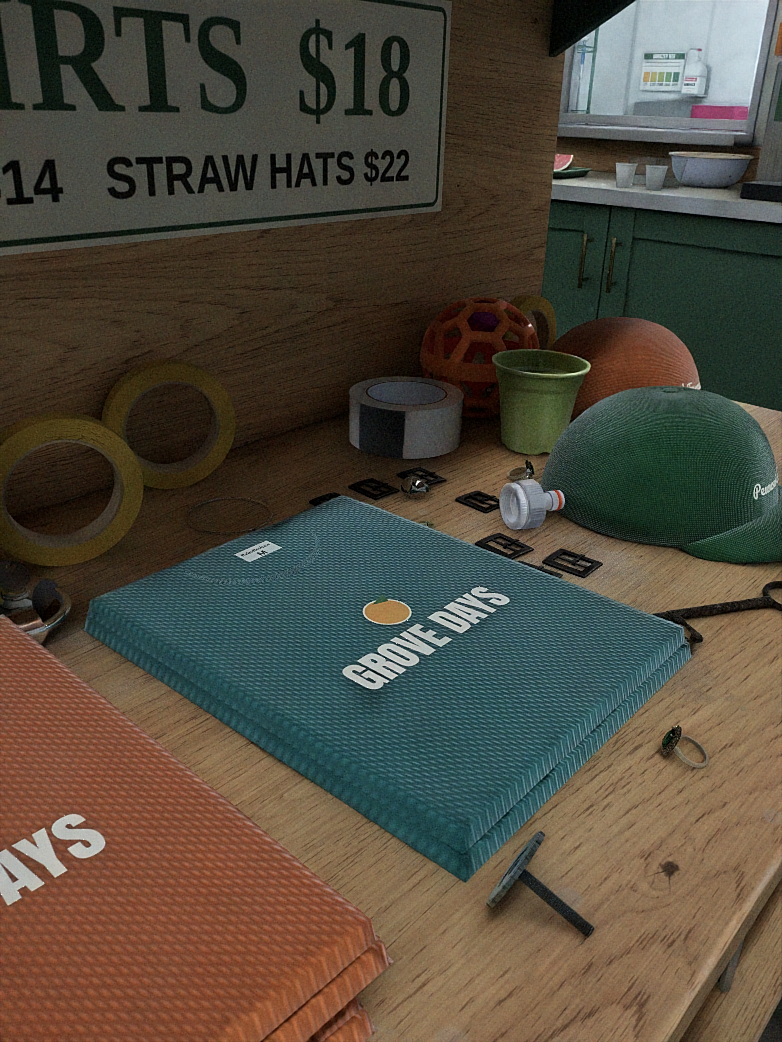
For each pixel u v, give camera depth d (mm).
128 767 386
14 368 666
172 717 486
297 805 429
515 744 442
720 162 2314
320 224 852
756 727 494
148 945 306
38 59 612
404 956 355
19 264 646
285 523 661
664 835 419
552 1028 329
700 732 489
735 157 2304
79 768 384
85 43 633
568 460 733
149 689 508
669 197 2155
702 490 676
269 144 778
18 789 372
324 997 304
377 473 812
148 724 480
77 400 714
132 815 360
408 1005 336
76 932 310
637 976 350
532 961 355
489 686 485
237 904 323
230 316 804
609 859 404
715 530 683
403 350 1002
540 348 1079
